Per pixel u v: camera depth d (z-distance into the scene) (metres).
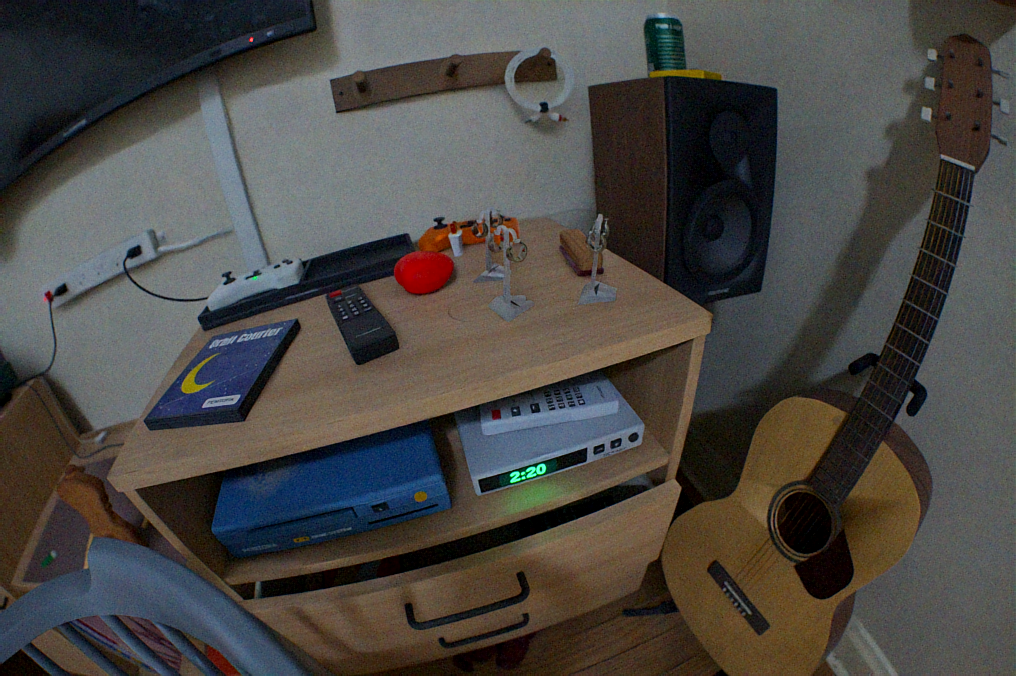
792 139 0.484
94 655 0.170
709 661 0.595
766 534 0.461
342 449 0.469
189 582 0.147
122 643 0.451
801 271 0.557
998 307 0.214
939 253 0.232
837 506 0.356
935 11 0.146
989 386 0.238
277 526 0.392
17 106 0.281
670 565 0.645
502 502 0.455
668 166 0.428
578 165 0.744
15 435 0.429
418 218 0.718
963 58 0.138
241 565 0.399
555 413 0.480
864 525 0.319
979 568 0.216
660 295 0.406
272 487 0.423
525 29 0.586
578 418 0.487
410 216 0.713
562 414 0.481
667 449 0.474
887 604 0.391
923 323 0.260
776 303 0.635
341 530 0.419
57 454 0.547
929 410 0.344
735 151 0.420
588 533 0.435
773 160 0.432
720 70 0.565
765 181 0.447
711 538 0.560
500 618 0.503
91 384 0.651
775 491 0.455
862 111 0.338
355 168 0.642
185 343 0.693
